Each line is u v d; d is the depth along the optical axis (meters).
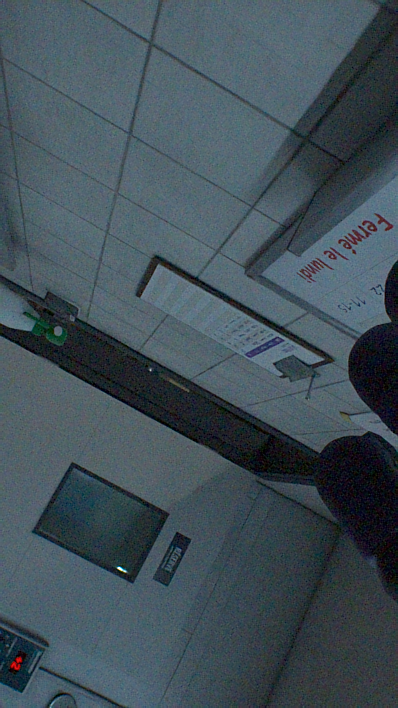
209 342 1.221
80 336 2.550
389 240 0.596
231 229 0.745
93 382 2.527
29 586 2.326
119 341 1.601
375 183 0.423
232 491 2.527
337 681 2.344
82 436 2.441
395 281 0.084
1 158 0.885
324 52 0.436
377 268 0.653
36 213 1.024
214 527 2.492
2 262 1.306
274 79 0.483
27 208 1.023
